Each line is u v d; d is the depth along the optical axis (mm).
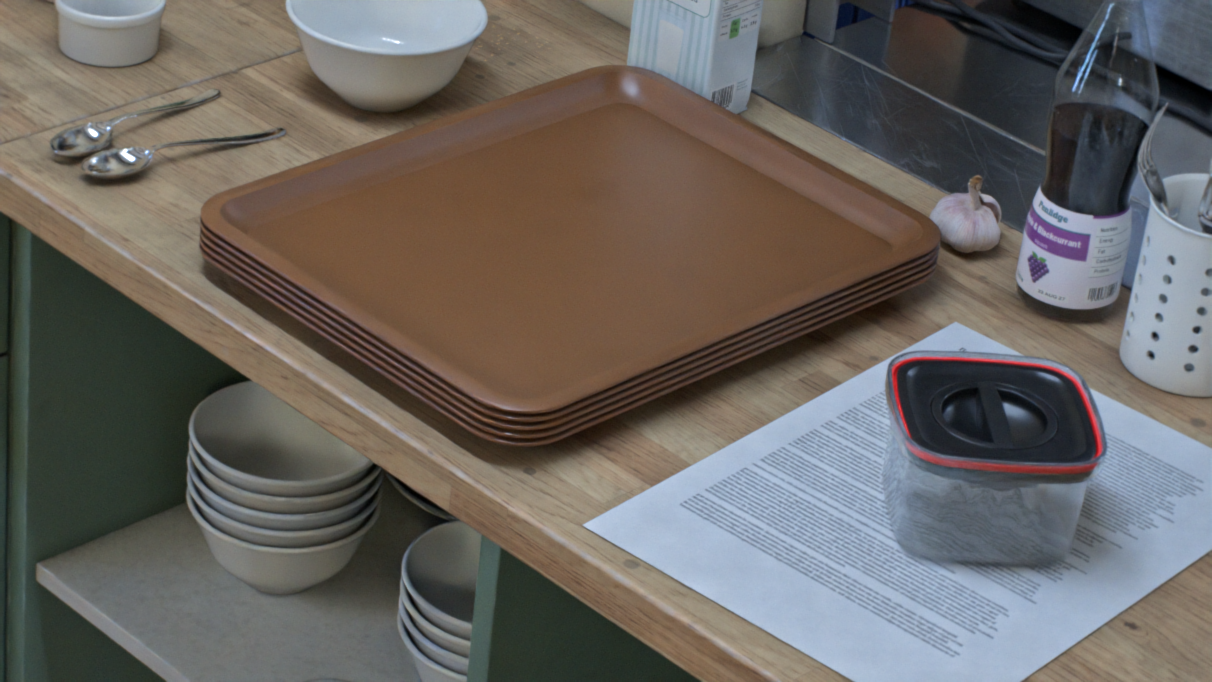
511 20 2846
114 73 2682
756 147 2598
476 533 2669
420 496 2841
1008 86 2838
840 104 2772
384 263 2399
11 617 2802
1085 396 2223
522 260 2424
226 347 2377
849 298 2419
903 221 2510
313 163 2482
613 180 2547
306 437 2794
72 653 2852
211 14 2795
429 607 2555
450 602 2659
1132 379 2429
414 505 2904
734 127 2612
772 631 2104
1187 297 2375
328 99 2681
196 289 2399
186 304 2397
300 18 2669
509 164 2552
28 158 2543
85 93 2646
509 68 2765
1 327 2653
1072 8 2923
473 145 2569
